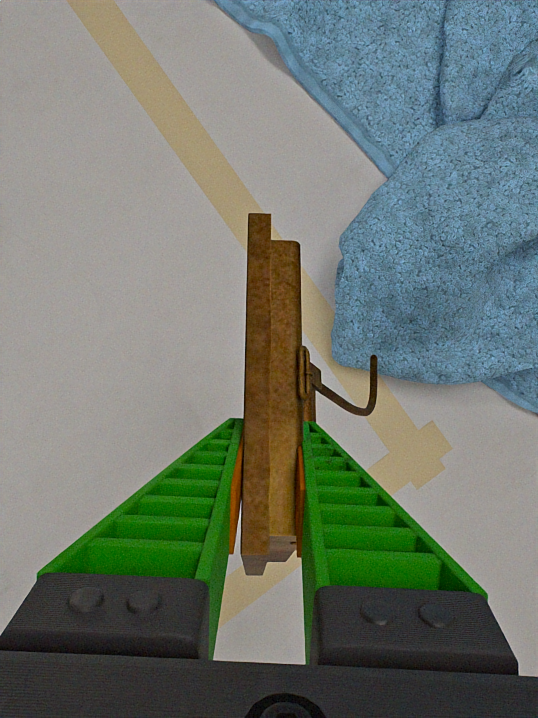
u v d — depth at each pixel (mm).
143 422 363
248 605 371
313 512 109
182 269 362
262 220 162
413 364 345
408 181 319
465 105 346
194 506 111
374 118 364
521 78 321
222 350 365
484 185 309
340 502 120
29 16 350
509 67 329
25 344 356
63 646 75
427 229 312
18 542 359
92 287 358
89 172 356
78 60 353
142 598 80
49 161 354
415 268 316
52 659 66
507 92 328
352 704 61
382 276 320
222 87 360
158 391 363
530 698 63
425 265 316
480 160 314
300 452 141
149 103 357
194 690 62
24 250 354
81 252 357
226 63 360
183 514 111
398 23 364
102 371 360
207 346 364
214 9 359
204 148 360
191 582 85
